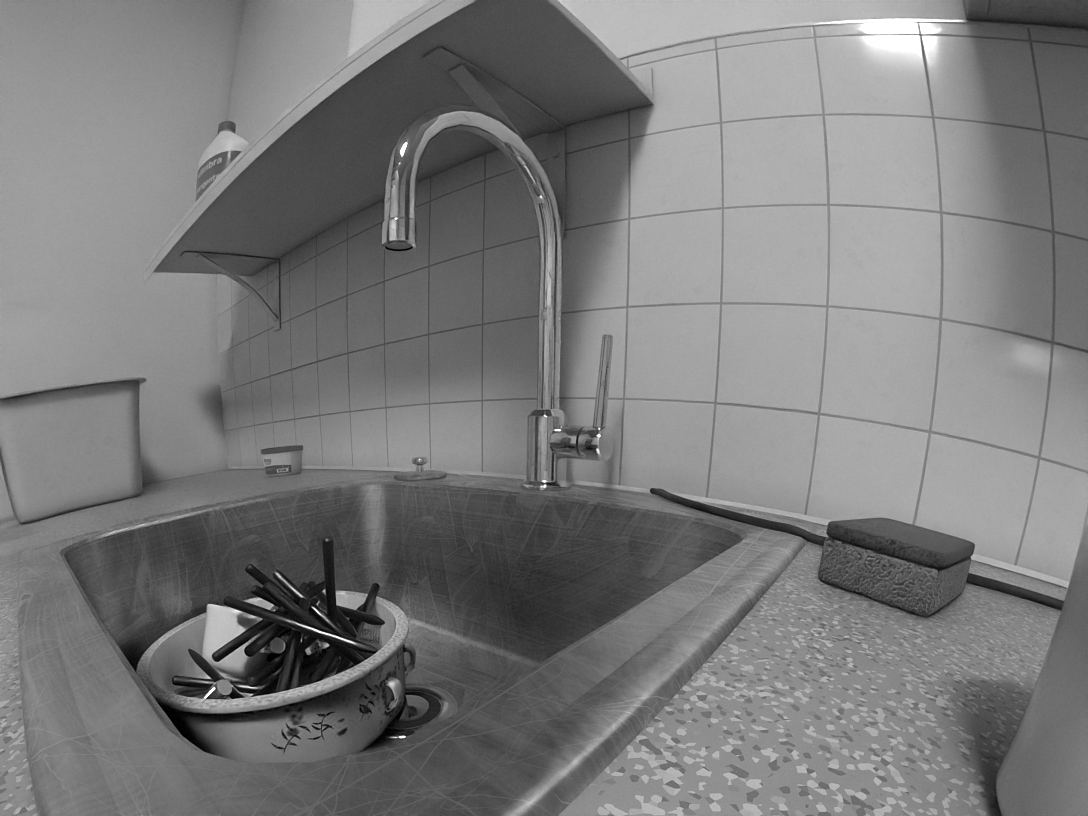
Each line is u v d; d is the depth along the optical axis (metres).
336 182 0.485
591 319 0.471
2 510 0.720
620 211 0.401
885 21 0.161
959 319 0.270
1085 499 0.251
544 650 0.507
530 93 0.320
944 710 0.120
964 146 0.193
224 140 0.504
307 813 0.084
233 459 1.089
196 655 0.395
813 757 0.104
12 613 0.186
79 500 0.600
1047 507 0.276
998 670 0.144
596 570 0.446
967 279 0.251
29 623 0.163
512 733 0.110
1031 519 0.289
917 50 0.163
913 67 0.176
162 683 0.374
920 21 0.143
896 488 0.358
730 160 0.319
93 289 0.709
